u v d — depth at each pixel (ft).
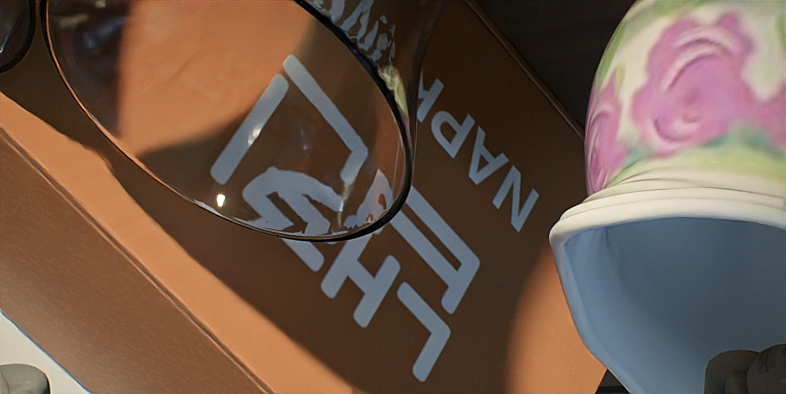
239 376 0.928
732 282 0.978
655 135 0.805
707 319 0.946
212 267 0.911
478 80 1.066
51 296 0.958
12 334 1.013
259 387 0.928
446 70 1.050
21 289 0.968
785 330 0.960
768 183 0.750
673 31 0.819
